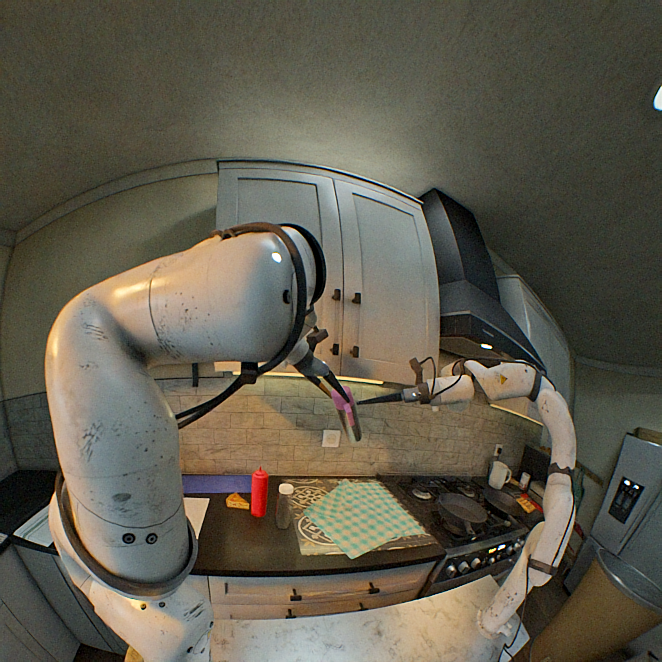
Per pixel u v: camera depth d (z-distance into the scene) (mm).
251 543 739
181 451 1167
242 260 95
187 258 108
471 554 630
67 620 885
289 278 108
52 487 1031
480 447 1107
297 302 117
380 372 679
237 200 469
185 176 594
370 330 634
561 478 170
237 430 1121
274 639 441
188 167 540
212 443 1148
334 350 625
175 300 115
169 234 760
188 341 134
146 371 153
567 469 151
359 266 546
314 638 436
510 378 300
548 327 397
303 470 1194
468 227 361
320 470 1192
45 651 696
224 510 911
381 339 643
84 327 118
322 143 287
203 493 1030
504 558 681
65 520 155
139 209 680
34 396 1047
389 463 1168
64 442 114
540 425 985
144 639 182
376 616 467
